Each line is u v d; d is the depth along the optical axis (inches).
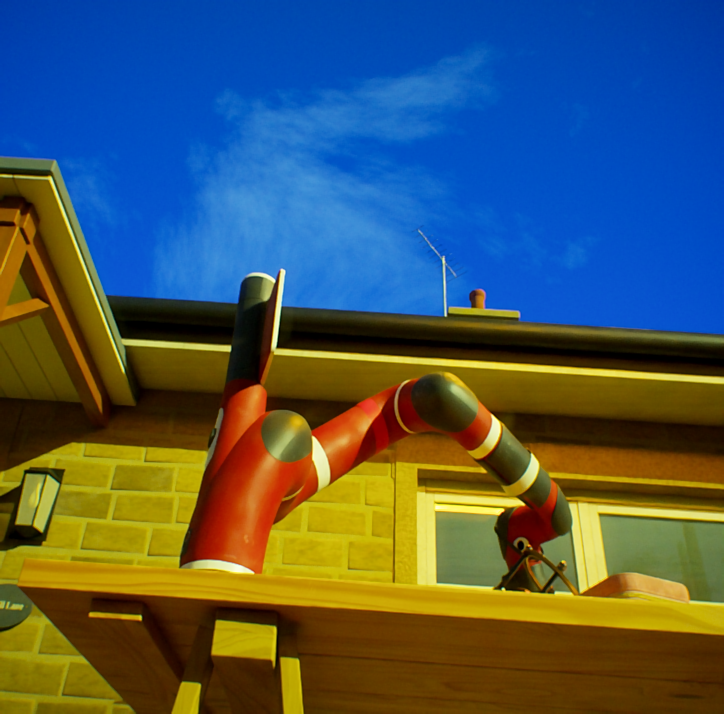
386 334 131.29
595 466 137.55
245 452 45.11
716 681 34.16
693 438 141.43
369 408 60.60
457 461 137.54
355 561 127.20
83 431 139.75
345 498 133.46
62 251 109.78
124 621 30.00
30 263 105.36
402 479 135.37
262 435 45.96
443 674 36.05
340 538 129.51
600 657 32.38
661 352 130.48
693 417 140.81
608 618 29.44
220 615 29.94
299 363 134.97
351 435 58.33
